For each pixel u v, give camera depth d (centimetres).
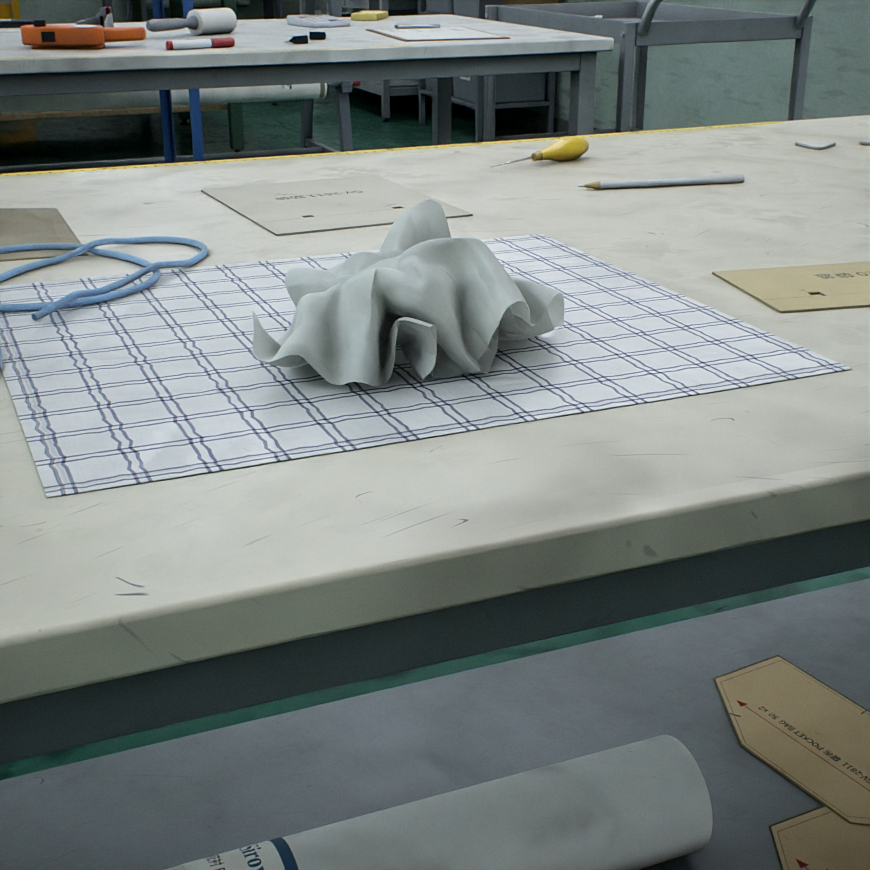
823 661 164.8
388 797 139.0
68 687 44.7
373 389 66.1
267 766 144.2
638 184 116.9
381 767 144.0
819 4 494.6
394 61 256.5
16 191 115.4
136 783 141.5
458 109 808.7
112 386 66.5
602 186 116.2
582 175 123.2
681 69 583.2
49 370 68.9
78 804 138.2
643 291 83.8
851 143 140.3
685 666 163.6
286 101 847.2
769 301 81.1
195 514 52.2
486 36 271.6
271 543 49.8
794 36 302.3
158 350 72.2
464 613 53.4
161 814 136.5
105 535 50.4
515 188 117.1
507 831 118.4
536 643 207.5
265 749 147.1
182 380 67.4
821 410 63.4
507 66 266.3
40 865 129.4
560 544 51.0
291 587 46.8
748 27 296.6
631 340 73.9
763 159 131.1
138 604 45.3
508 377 67.8
